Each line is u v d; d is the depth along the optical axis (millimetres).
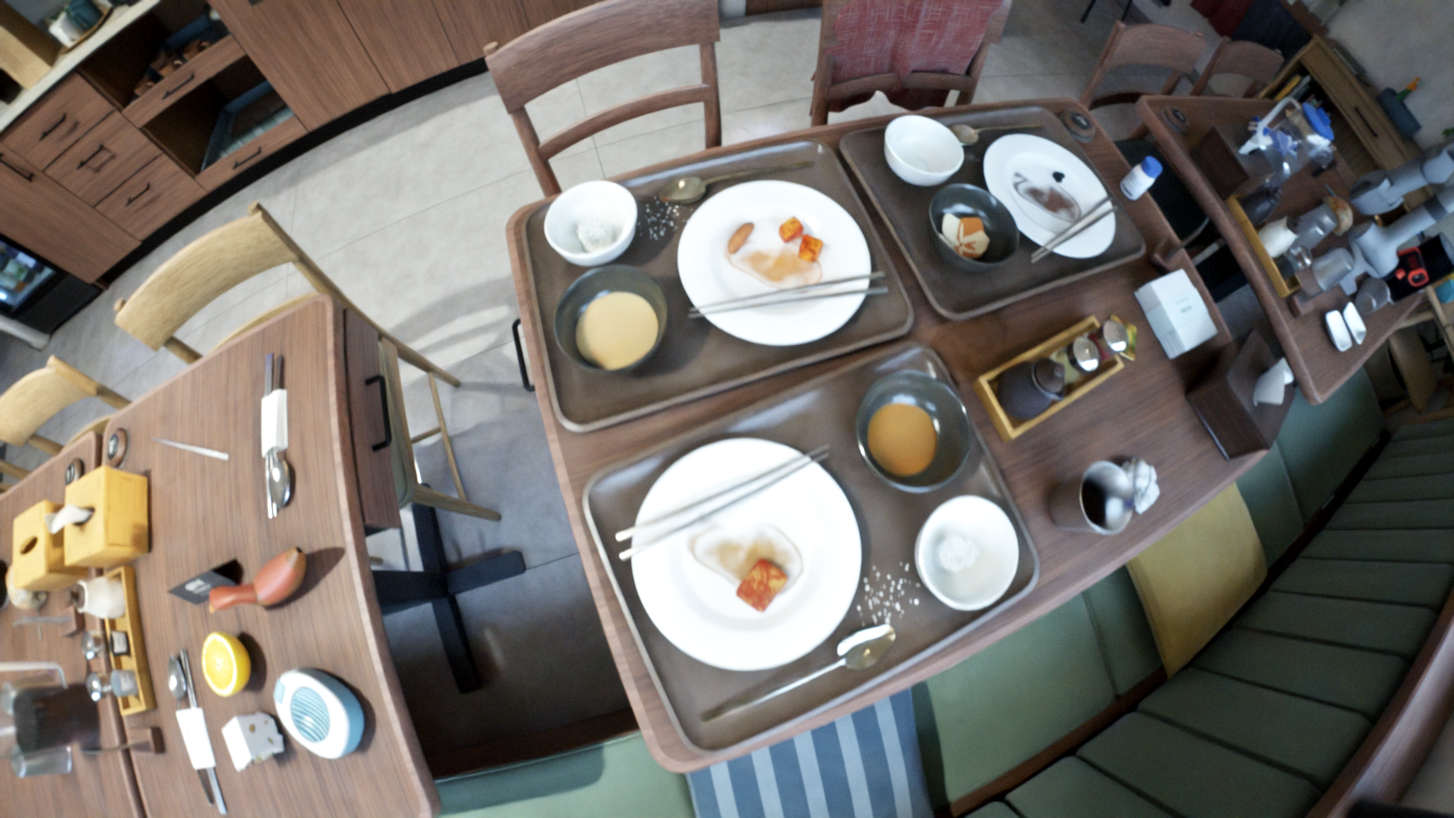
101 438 502
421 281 1385
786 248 610
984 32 824
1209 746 511
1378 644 431
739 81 1662
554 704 1095
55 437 1122
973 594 484
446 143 1543
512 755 836
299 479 507
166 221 1317
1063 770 646
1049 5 2023
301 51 1140
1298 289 687
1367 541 642
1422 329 1200
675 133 1574
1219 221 726
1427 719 294
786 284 596
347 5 1099
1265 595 748
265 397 529
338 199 1468
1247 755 457
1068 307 624
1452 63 722
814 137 677
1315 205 777
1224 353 581
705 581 501
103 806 321
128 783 345
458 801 645
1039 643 766
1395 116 965
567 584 1179
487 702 1082
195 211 1404
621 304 562
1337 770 328
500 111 1589
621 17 700
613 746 700
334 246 1412
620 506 523
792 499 523
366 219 1445
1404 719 297
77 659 382
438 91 1623
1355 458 909
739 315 569
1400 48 885
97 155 889
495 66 650
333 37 1168
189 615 440
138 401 513
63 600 404
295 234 1424
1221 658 672
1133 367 606
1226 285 1280
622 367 504
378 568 1151
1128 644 767
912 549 525
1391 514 645
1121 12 2116
